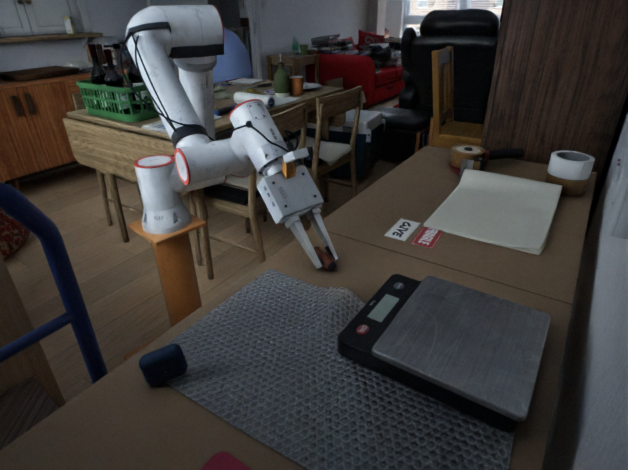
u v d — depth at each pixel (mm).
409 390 562
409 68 3956
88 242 2415
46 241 518
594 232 1162
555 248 880
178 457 483
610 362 447
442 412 531
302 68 5834
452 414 528
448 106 2858
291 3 5311
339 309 713
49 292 1994
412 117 3343
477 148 1323
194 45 1057
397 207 1068
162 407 543
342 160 2442
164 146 1676
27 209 461
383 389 564
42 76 2831
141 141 1749
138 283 2050
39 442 501
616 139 1380
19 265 2208
